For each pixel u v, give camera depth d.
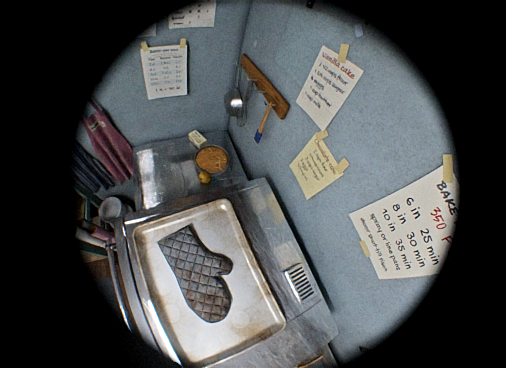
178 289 0.383
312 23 0.324
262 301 0.428
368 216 0.365
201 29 0.543
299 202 0.629
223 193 0.566
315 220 0.565
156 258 0.404
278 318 0.407
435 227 0.218
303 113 0.481
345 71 0.311
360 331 0.435
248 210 0.561
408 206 0.268
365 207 0.368
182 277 0.382
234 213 0.517
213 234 0.488
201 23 0.514
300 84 0.452
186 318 0.350
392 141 0.273
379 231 0.342
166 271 0.396
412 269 0.267
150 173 0.832
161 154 0.908
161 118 0.878
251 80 0.632
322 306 0.459
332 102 0.374
